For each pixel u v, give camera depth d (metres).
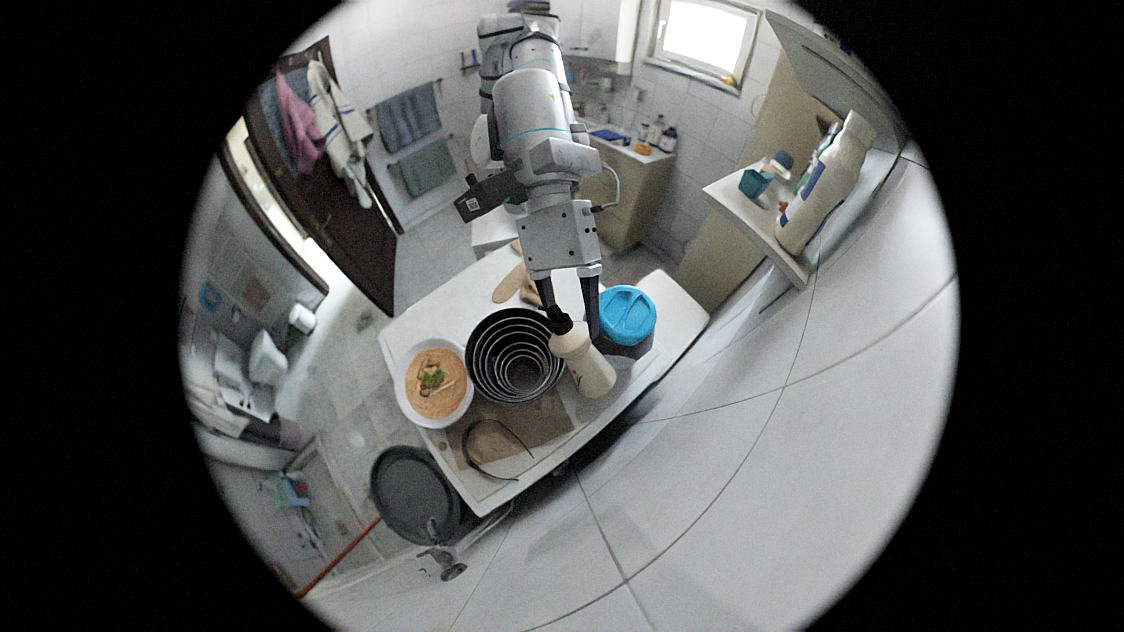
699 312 0.977
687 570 0.071
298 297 1.242
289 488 0.598
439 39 0.677
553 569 0.152
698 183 1.166
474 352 0.446
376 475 0.596
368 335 1.432
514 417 0.496
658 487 0.199
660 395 0.647
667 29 0.525
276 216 1.229
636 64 0.826
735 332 0.470
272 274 0.919
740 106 0.637
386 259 1.551
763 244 0.272
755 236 0.277
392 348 0.549
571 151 0.240
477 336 0.481
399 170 1.415
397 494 0.571
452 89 1.142
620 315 0.442
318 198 0.694
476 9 0.559
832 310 0.139
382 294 1.386
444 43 0.733
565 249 0.296
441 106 1.215
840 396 0.076
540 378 0.474
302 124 0.313
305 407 1.096
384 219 1.591
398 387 0.453
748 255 0.861
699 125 0.894
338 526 0.718
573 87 1.254
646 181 1.174
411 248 1.803
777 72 0.247
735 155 0.861
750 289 0.689
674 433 0.306
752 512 0.077
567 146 0.234
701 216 1.301
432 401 0.458
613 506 0.228
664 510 0.152
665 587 0.066
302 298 1.332
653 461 0.274
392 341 0.557
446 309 0.608
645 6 0.421
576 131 0.362
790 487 0.068
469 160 1.820
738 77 0.528
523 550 0.238
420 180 1.559
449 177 1.821
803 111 0.286
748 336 0.361
